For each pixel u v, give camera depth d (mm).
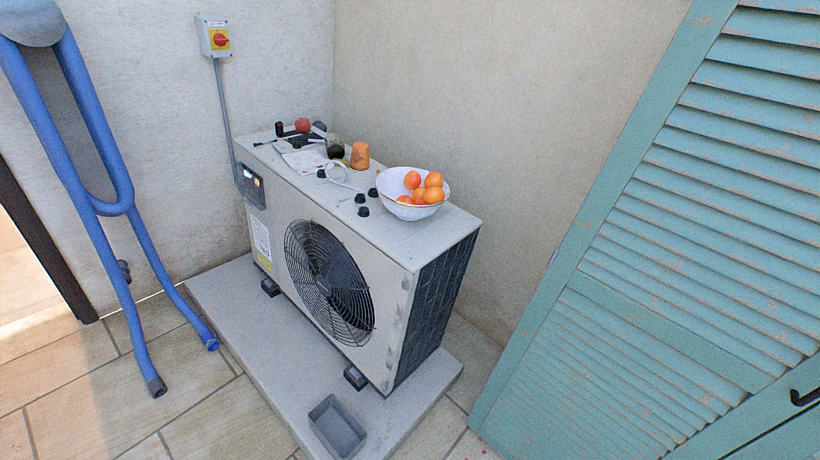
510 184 1411
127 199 1278
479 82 1343
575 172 1222
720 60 550
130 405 1350
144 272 1677
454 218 1116
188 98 1447
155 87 1346
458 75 1392
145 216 1553
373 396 1390
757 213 589
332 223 1106
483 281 1702
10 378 1379
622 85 1041
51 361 1449
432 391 1437
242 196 1822
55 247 1354
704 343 709
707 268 671
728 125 577
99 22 1150
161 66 1328
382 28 1563
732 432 735
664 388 802
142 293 1723
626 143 673
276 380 1394
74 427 1272
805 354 611
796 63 504
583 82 1107
